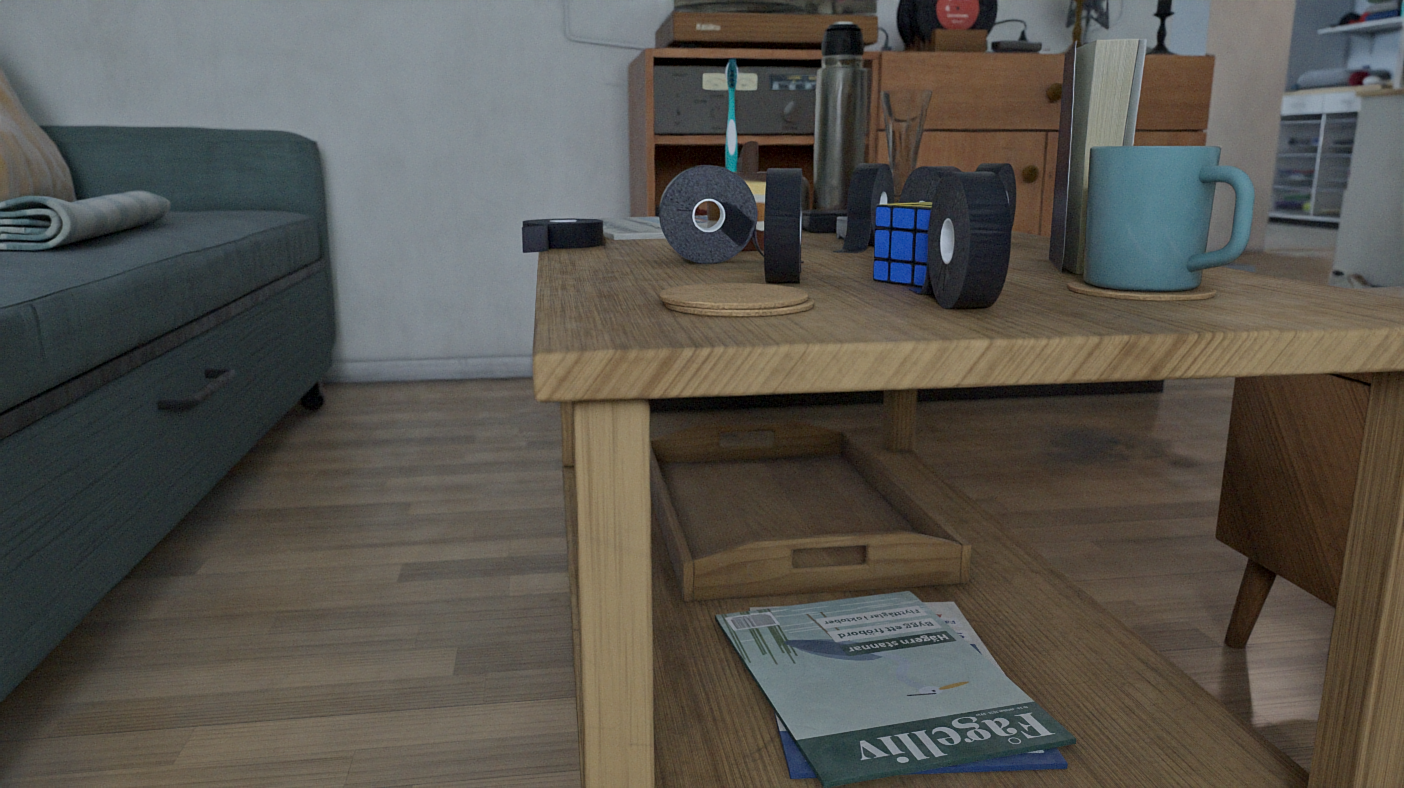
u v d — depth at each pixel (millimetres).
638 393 509
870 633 952
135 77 2237
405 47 2303
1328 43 7528
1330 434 961
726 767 762
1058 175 876
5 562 894
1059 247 842
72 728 984
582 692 567
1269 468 1045
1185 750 783
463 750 946
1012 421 2091
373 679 1074
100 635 1172
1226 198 5327
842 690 851
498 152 2385
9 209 1172
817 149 1345
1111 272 683
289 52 2270
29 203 1169
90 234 1257
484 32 2320
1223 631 1178
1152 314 611
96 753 943
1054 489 1672
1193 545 1434
